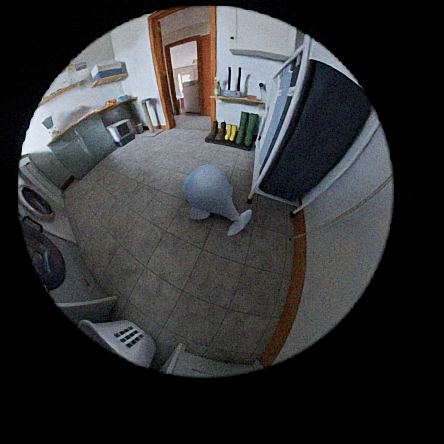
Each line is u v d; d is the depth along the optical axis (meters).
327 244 0.248
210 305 0.323
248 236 0.532
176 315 0.285
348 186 0.207
